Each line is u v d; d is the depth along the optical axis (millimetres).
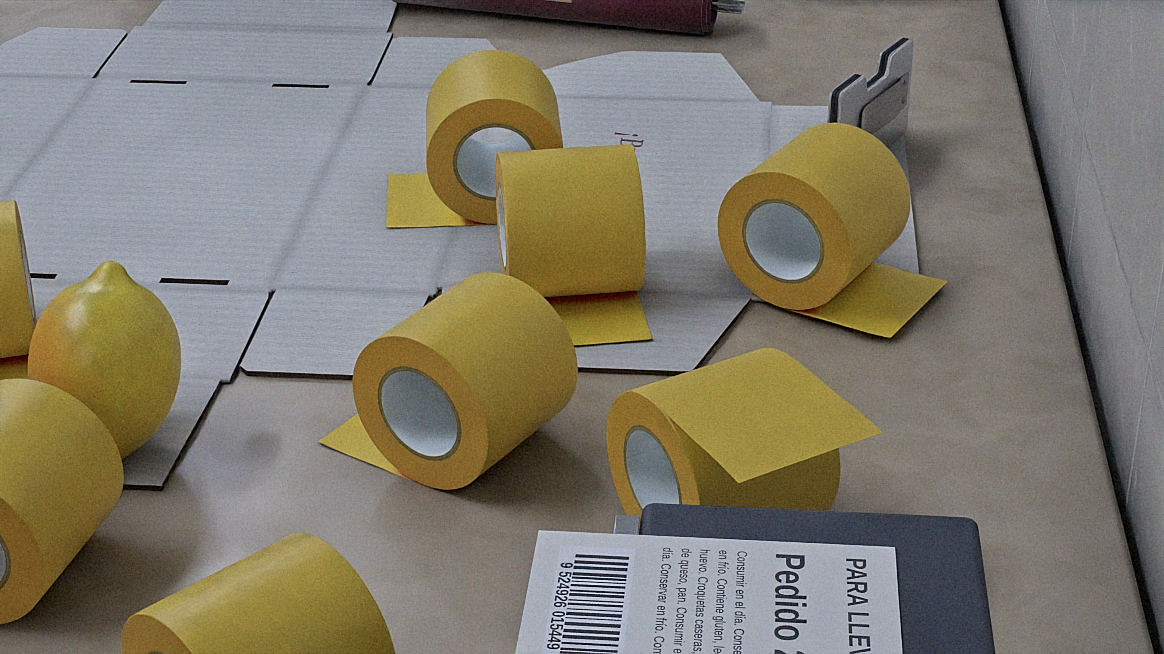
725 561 627
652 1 1197
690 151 1060
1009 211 999
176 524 778
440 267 952
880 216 898
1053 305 917
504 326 782
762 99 1125
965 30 1209
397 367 776
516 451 819
